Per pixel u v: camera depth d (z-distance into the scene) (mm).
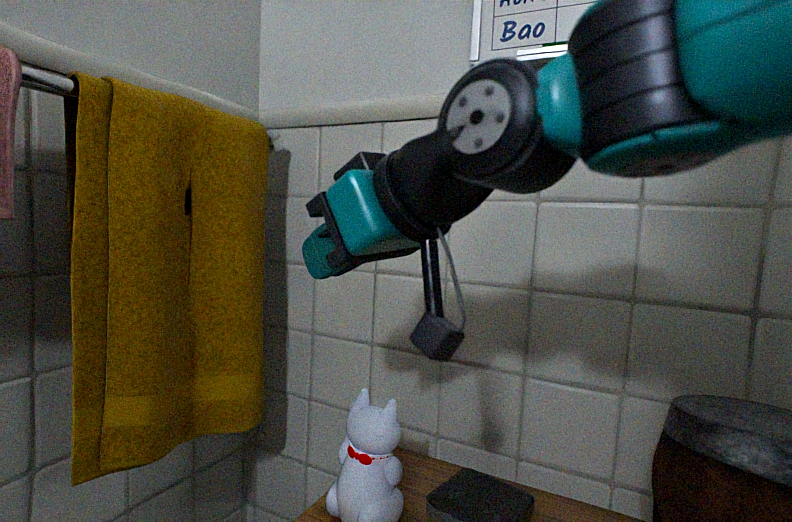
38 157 475
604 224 518
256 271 618
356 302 680
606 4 203
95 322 459
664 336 495
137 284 477
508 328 575
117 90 453
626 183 505
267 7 734
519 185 266
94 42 515
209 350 581
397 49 629
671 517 347
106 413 471
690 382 485
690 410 353
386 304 656
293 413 748
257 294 620
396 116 627
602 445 529
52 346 502
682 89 185
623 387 516
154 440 503
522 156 239
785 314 447
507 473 584
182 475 676
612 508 527
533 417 565
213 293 577
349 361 691
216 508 742
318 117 688
